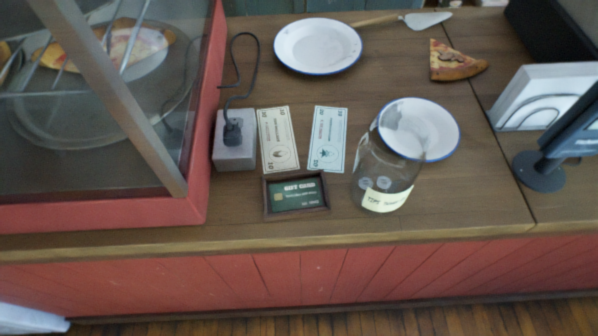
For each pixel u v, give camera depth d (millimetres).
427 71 722
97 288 832
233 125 549
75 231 530
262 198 558
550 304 1303
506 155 598
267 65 741
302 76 719
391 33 798
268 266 728
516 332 1251
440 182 569
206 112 571
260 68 736
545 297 1255
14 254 522
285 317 1295
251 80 715
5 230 512
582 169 579
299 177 572
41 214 469
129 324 1289
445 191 559
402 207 545
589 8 607
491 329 1258
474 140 617
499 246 690
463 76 695
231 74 727
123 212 476
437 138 619
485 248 697
